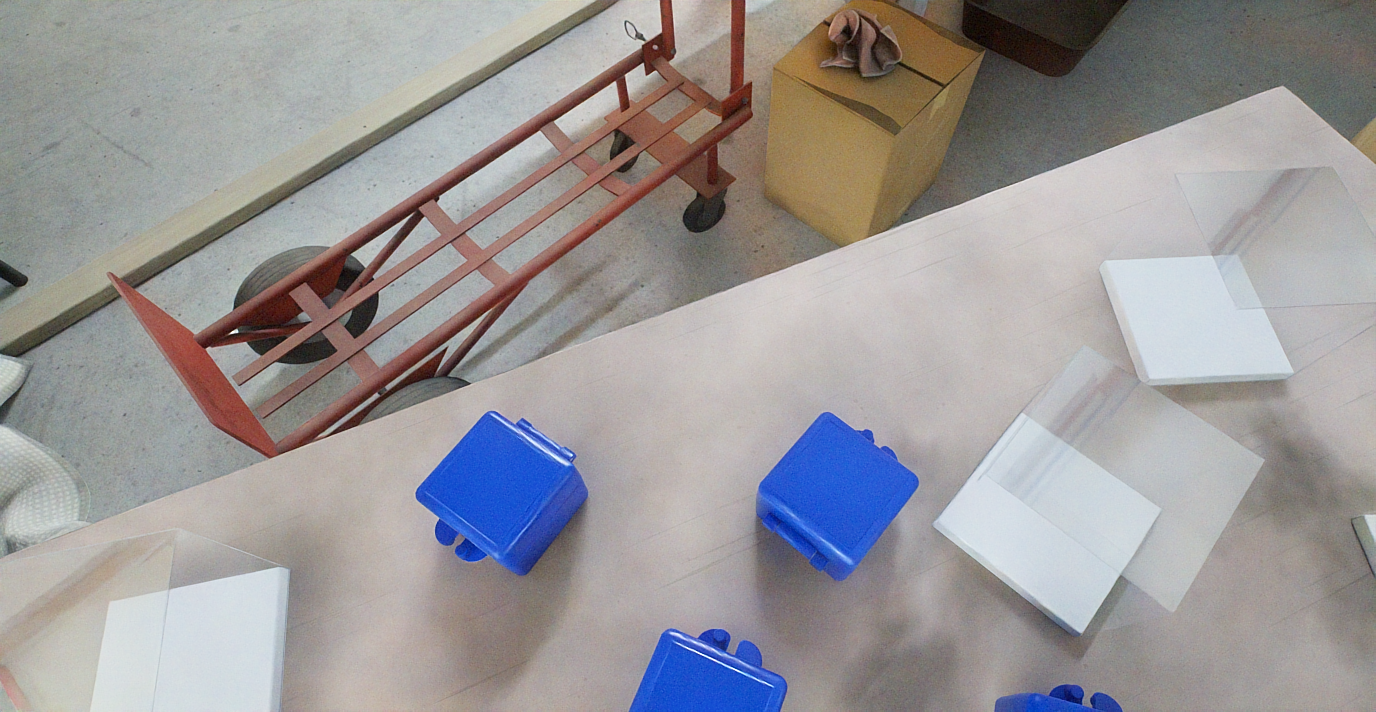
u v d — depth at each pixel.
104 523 0.445
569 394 0.481
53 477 1.282
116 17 1.916
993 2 1.878
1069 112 1.693
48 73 1.817
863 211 1.379
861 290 0.516
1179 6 1.863
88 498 1.285
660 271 1.499
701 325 0.504
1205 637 0.403
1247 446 0.455
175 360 0.943
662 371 0.488
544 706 0.392
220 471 1.308
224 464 1.314
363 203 1.599
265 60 1.826
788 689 0.394
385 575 0.427
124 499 1.286
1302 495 0.440
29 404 1.379
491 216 1.576
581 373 0.488
